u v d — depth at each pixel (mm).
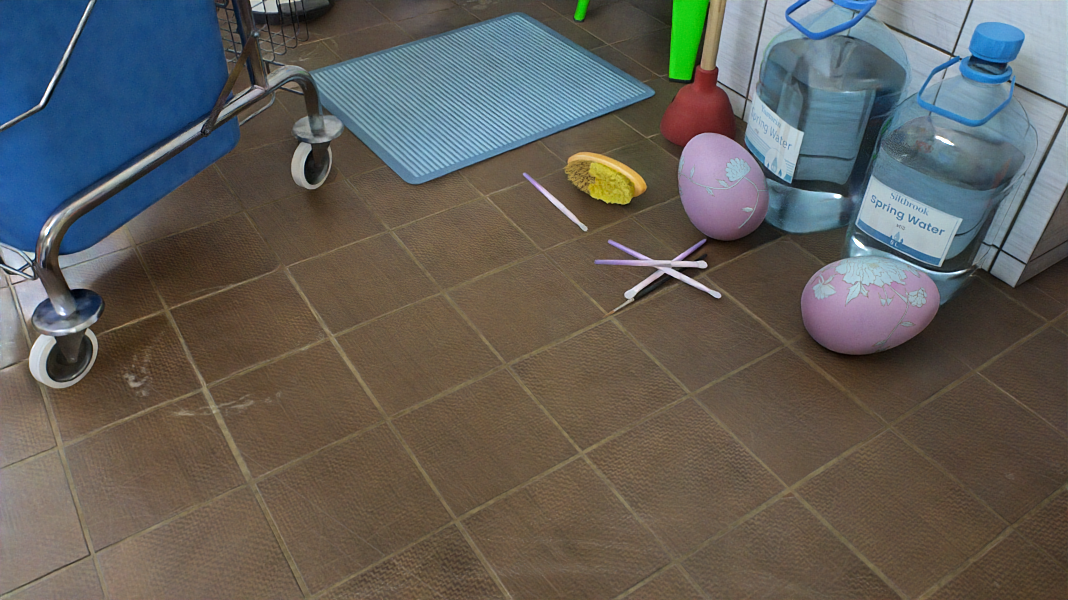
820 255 1159
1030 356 1021
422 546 816
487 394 962
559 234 1185
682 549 818
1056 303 1092
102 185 912
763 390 973
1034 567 810
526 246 1162
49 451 894
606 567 802
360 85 1485
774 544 824
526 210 1225
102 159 928
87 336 953
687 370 994
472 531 829
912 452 910
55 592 775
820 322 970
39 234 873
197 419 928
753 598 781
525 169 1305
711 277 1120
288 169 1294
